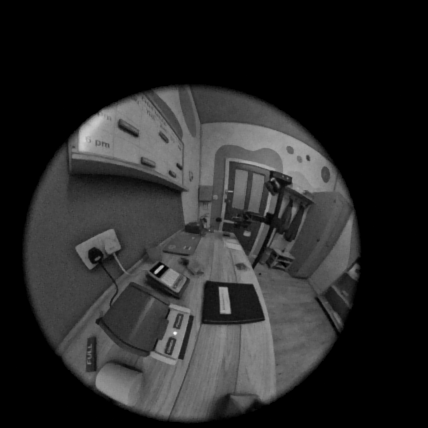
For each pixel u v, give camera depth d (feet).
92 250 0.411
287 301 2.052
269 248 4.281
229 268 1.224
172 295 0.785
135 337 0.233
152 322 0.352
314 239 1.570
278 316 1.685
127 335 0.217
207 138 1.875
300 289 2.241
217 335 0.469
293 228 2.703
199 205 4.725
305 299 1.594
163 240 1.936
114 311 0.299
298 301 1.749
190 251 1.549
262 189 2.847
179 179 1.782
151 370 0.186
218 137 1.687
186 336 0.406
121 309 0.327
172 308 0.526
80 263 0.361
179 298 0.761
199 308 0.709
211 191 3.790
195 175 2.965
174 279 0.859
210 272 1.158
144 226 1.242
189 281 0.998
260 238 4.476
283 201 2.525
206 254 1.572
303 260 2.401
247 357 0.244
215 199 4.211
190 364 0.267
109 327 0.209
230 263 1.334
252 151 1.651
